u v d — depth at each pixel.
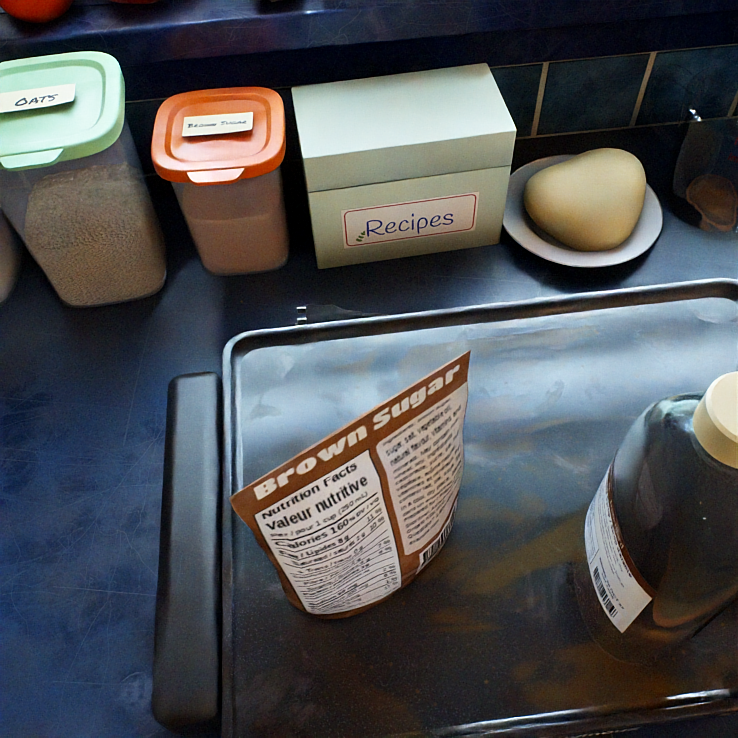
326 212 0.613
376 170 0.586
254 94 0.607
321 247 0.645
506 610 0.421
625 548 0.328
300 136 0.580
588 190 0.629
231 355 0.528
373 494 0.345
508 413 0.498
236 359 0.531
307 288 0.654
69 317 0.644
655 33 0.674
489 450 0.482
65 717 0.455
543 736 0.377
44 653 0.478
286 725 0.390
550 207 0.633
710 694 0.391
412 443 0.345
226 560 0.436
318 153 0.568
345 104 0.603
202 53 0.610
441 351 0.530
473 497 0.463
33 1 0.571
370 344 0.536
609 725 0.378
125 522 0.529
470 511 0.458
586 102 0.735
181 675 0.395
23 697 0.463
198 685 0.392
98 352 0.620
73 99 0.541
